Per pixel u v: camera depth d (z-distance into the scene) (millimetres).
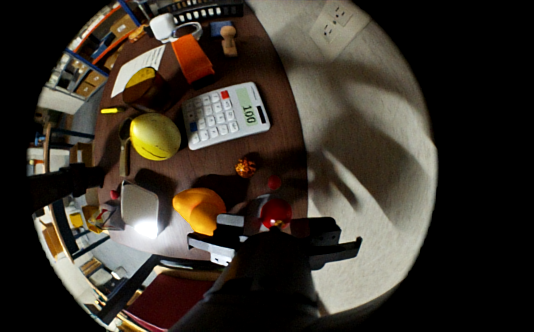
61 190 71
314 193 201
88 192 810
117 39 417
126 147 219
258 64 214
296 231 123
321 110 149
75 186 122
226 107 200
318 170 185
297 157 217
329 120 136
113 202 233
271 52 212
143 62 219
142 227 195
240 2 154
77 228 992
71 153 585
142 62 219
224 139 206
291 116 216
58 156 730
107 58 642
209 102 202
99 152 231
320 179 180
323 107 142
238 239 105
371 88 50
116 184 231
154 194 191
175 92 221
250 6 198
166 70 220
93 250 1104
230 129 203
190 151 223
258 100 197
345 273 81
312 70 133
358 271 60
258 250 58
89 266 753
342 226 118
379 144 61
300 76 172
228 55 204
